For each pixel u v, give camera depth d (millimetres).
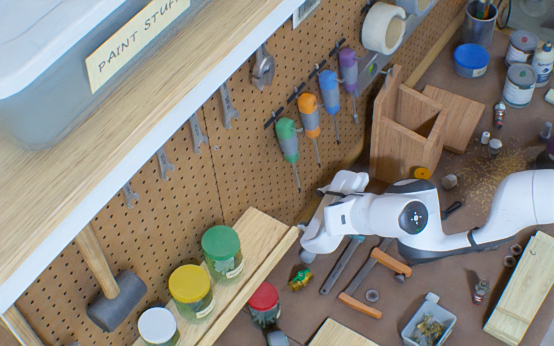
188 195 1311
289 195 1721
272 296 1677
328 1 1439
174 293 1325
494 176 1989
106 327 1129
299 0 896
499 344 1698
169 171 1219
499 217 1478
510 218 1465
